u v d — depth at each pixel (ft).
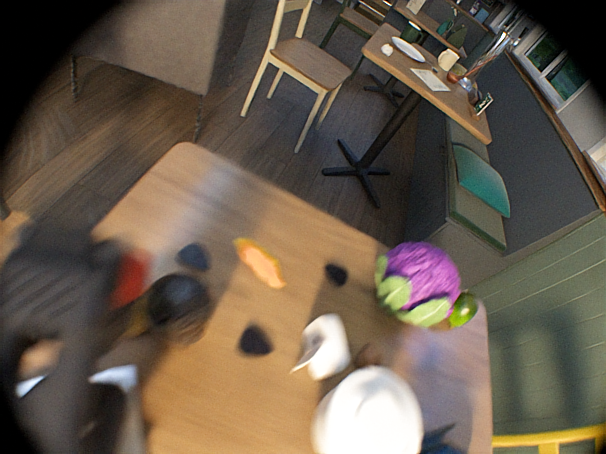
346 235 1.781
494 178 4.952
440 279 1.372
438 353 1.656
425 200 5.720
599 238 3.527
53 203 3.385
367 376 1.053
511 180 5.541
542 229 4.342
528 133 5.713
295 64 4.590
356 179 6.309
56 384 0.331
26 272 0.349
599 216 3.646
